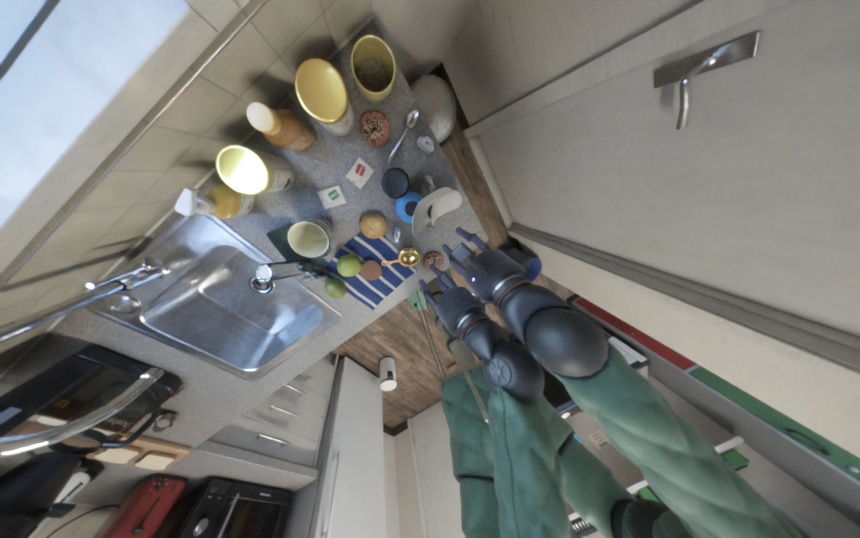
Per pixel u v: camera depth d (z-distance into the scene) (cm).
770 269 53.0
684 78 42.0
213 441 91.1
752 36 36.0
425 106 83.3
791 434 101.0
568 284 136.4
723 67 40.6
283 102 40.2
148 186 34.3
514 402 22.2
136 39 19.7
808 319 52.7
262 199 47.3
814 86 34.4
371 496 129.8
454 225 59.2
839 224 40.4
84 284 45.6
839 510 100.4
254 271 71.2
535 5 54.7
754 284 57.7
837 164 36.8
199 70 24.3
